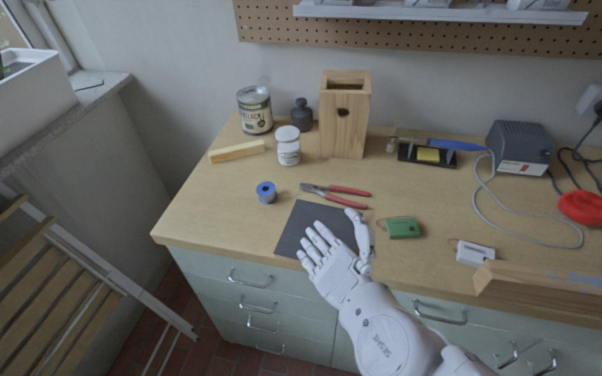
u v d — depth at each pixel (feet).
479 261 1.930
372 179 2.566
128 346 4.361
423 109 2.896
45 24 3.089
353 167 2.681
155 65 3.253
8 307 2.458
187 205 2.444
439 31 2.341
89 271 3.064
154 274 4.850
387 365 0.967
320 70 2.864
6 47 3.543
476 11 1.932
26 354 2.551
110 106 3.569
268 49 2.839
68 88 2.798
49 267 2.743
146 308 4.745
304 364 4.112
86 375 3.774
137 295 3.531
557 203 2.304
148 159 4.339
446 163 2.653
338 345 3.186
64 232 2.917
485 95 2.672
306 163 2.744
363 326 1.094
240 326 3.508
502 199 2.353
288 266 2.110
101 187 3.603
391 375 0.943
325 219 2.216
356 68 2.771
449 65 2.569
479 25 2.253
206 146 3.938
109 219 3.790
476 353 2.538
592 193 2.190
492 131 2.674
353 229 2.143
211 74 3.170
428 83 2.715
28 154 2.449
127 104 3.745
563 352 2.187
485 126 2.871
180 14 2.802
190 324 4.545
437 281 1.906
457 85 2.668
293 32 2.601
